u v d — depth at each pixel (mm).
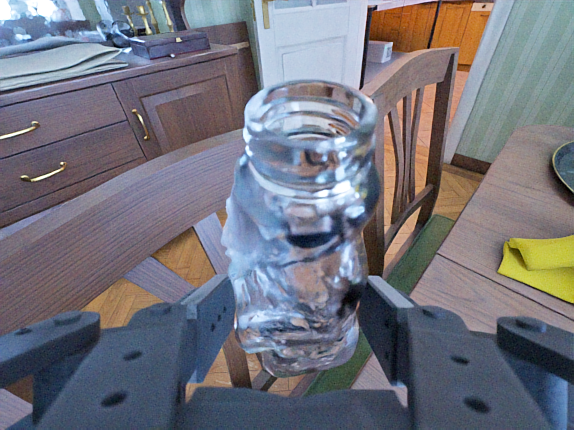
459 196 1662
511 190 495
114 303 1190
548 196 477
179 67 1057
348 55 1950
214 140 249
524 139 645
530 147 614
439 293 339
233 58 1211
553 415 52
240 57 1688
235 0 1558
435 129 693
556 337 53
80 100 872
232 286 106
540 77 1412
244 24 1634
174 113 1117
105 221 193
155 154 1128
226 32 1569
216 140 249
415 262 709
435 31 3822
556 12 1265
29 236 167
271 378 416
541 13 1298
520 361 54
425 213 840
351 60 1992
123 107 970
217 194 263
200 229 265
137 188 202
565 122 1434
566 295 325
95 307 1178
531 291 336
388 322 74
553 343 51
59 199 941
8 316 167
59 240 174
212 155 239
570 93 1368
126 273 222
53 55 919
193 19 1434
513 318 62
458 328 57
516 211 450
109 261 206
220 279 99
